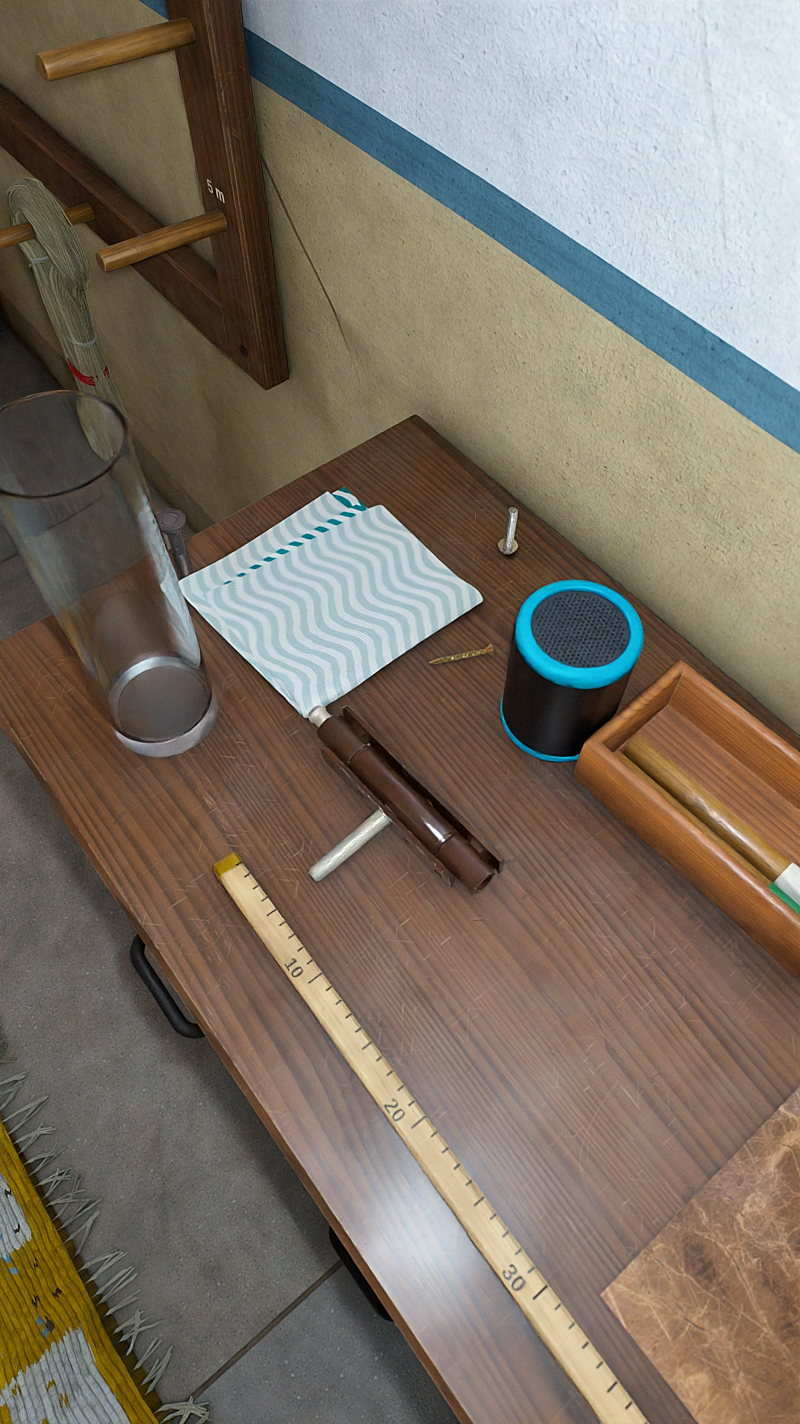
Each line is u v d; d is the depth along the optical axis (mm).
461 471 785
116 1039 1239
